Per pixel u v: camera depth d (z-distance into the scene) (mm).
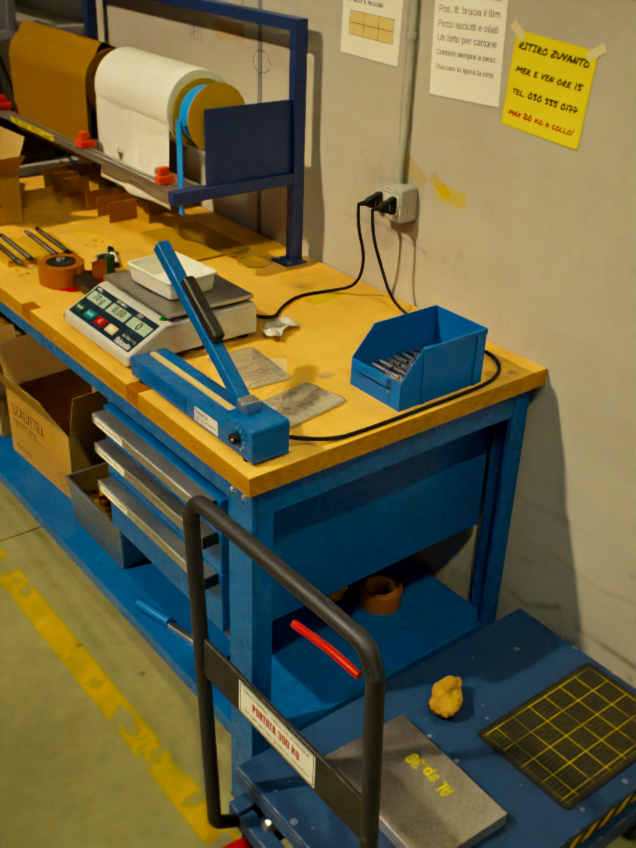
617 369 2028
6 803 2205
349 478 1936
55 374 3142
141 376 2023
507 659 2229
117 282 2252
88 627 2724
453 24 2117
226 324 2197
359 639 1242
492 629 2317
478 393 2054
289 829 1823
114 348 2108
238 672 1599
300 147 2566
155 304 2146
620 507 2122
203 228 2915
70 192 3170
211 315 1818
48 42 2934
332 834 1808
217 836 2148
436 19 2151
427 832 1782
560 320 2111
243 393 1799
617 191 1911
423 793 1858
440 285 2373
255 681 2007
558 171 2008
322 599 1300
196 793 2246
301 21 2416
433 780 1885
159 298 2176
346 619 1267
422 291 2430
